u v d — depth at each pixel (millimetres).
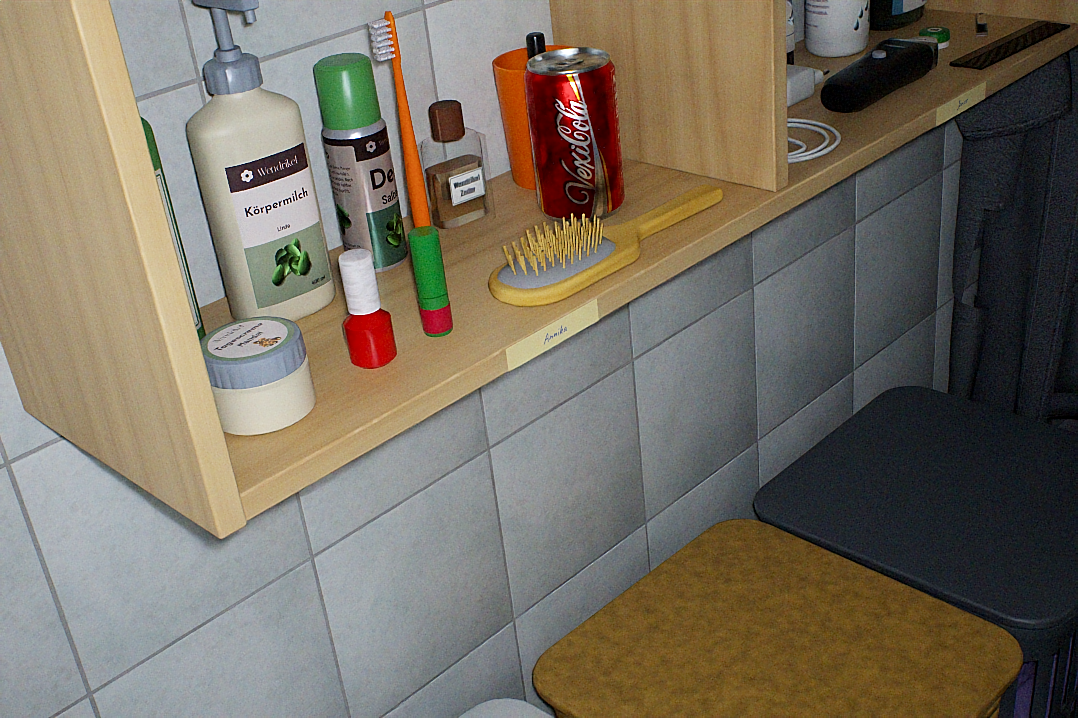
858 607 1245
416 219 881
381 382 789
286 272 856
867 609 1241
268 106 815
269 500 710
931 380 1791
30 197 680
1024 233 1701
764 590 1281
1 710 893
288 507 1026
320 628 1088
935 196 1653
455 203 968
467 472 1165
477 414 1153
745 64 958
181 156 875
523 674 1308
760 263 1410
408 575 1147
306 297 873
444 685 1223
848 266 1546
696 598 1282
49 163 644
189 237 896
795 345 1509
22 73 622
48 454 865
